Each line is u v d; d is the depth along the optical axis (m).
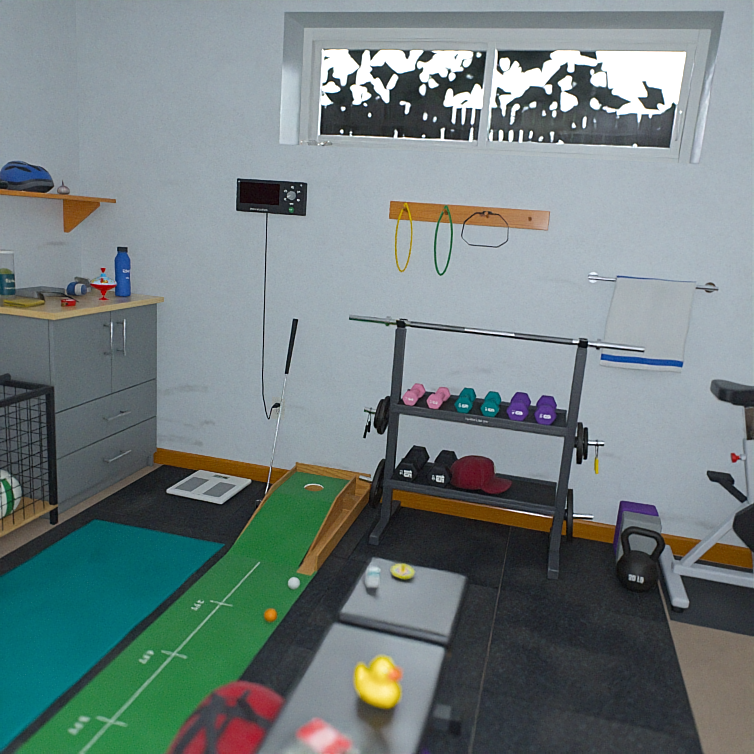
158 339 3.507
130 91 3.282
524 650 2.238
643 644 2.321
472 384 3.125
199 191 3.289
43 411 2.780
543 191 2.883
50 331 2.726
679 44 2.863
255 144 3.171
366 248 3.130
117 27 3.236
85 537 2.762
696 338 2.839
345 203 3.115
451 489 2.810
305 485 3.233
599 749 1.829
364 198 3.087
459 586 1.755
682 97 2.898
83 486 3.033
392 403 2.931
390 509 3.043
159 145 3.297
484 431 3.153
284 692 1.957
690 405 2.896
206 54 3.148
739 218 2.712
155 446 3.565
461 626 2.347
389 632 1.566
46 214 3.257
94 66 3.305
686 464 2.948
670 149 2.948
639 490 3.021
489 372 3.093
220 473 3.551
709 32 2.820
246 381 3.423
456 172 2.960
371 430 3.298
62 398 2.828
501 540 3.023
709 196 2.724
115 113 3.324
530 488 2.924
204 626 2.232
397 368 2.895
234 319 3.373
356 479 3.326
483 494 2.819
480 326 3.063
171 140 3.276
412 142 3.257
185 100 3.218
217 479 3.401
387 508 3.033
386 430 3.278
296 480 3.283
